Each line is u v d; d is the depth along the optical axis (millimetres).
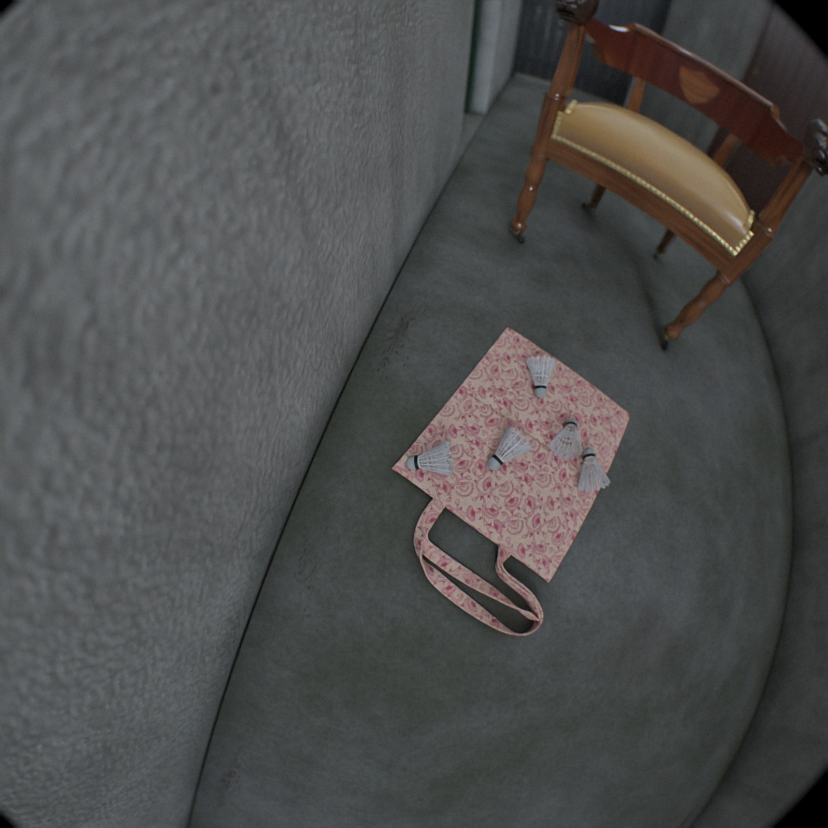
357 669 456
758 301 774
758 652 342
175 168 145
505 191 970
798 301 532
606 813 239
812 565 329
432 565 529
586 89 1972
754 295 798
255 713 410
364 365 685
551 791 309
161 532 245
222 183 191
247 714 407
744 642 371
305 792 333
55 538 130
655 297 778
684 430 609
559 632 467
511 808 300
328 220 372
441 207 916
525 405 630
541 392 615
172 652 272
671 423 618
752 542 477
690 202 392
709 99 299
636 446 600
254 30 116
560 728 381
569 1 188
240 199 218
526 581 510
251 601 489
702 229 412
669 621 443
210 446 298
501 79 1568
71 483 143
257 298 300
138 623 216
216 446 308
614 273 810
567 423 592
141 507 216
